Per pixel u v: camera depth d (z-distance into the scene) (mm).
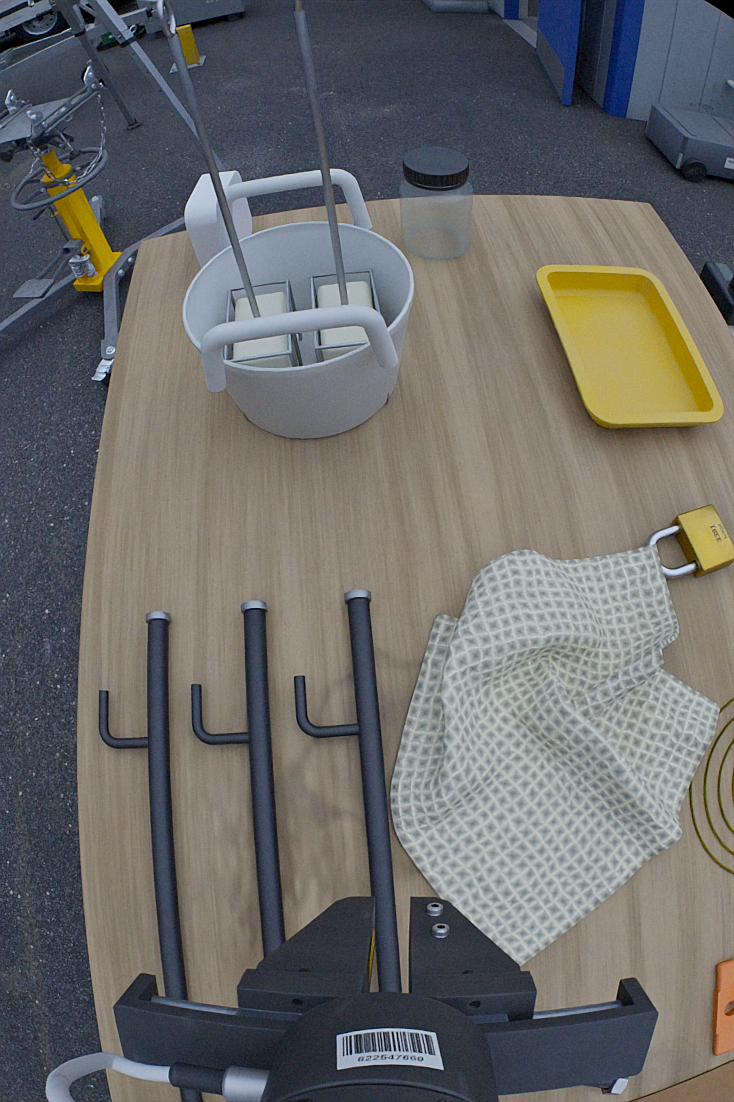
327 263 488
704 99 1865
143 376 551
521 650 394
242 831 402
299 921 377
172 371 548
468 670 393
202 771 419
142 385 546
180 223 1820
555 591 411
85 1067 102
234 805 409
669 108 1791
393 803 394
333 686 431
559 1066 121
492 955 168
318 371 398
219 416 521
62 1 1372
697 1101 280
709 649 407
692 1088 286
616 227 574
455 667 390
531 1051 122
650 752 384
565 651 407
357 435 499
